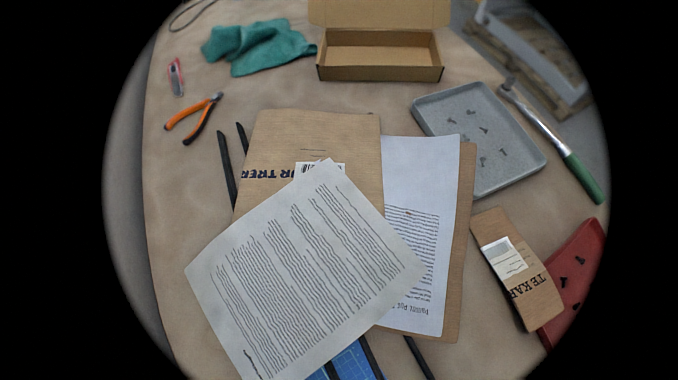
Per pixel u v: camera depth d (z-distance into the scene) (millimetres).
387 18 428
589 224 302
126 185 327
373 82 430
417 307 259
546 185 337
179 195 343
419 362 236
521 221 315
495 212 318
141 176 378
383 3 418
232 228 297
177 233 318
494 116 389
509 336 255
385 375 244
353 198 310
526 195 331
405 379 242
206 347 256
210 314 270
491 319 265
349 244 281
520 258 277
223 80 447
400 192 327
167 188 349
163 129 401
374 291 260
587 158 1319
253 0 594
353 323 247
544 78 1447
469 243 305
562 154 346
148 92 450
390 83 428
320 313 253
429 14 422
